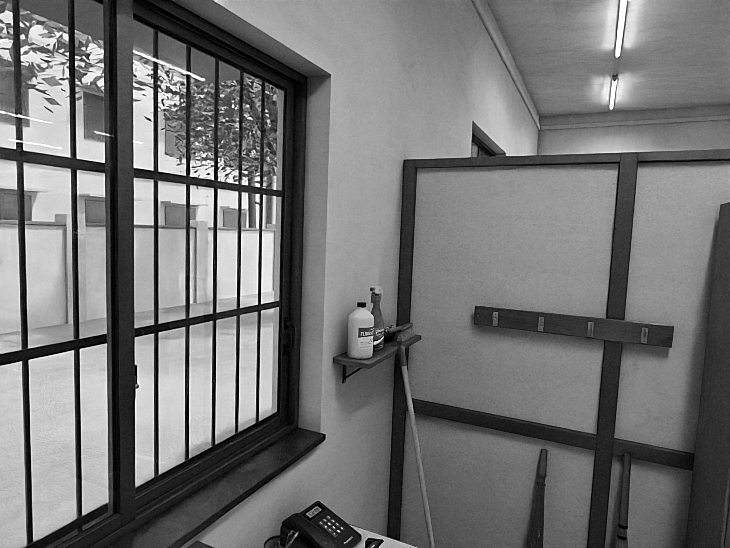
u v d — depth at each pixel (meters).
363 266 2.058
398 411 2.483
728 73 5.043
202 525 1.243
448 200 2.323
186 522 1.241
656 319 1.974
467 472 2.368
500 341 2.257
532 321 2.146
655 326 1.939
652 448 1.988
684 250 1.916
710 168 1.862
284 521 1.555
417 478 2.488
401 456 2.492
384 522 2.511
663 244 1.946
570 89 5.783
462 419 2.336
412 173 2.367
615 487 2.081
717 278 1.775
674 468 1.979
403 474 2.521
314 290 1.793
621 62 4.846
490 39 3.899
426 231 2.381
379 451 2.376
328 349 1.832
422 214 2.385
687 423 1.949
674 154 1.889
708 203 1.872
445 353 2.379
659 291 1.963
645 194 1.962
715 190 1.859
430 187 2.358
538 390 2.196
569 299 2.114
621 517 1.980
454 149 3.187
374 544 1.503
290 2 1.460
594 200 2.046
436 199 2.348
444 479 2.423
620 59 4.767
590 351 2.090
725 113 6.168
